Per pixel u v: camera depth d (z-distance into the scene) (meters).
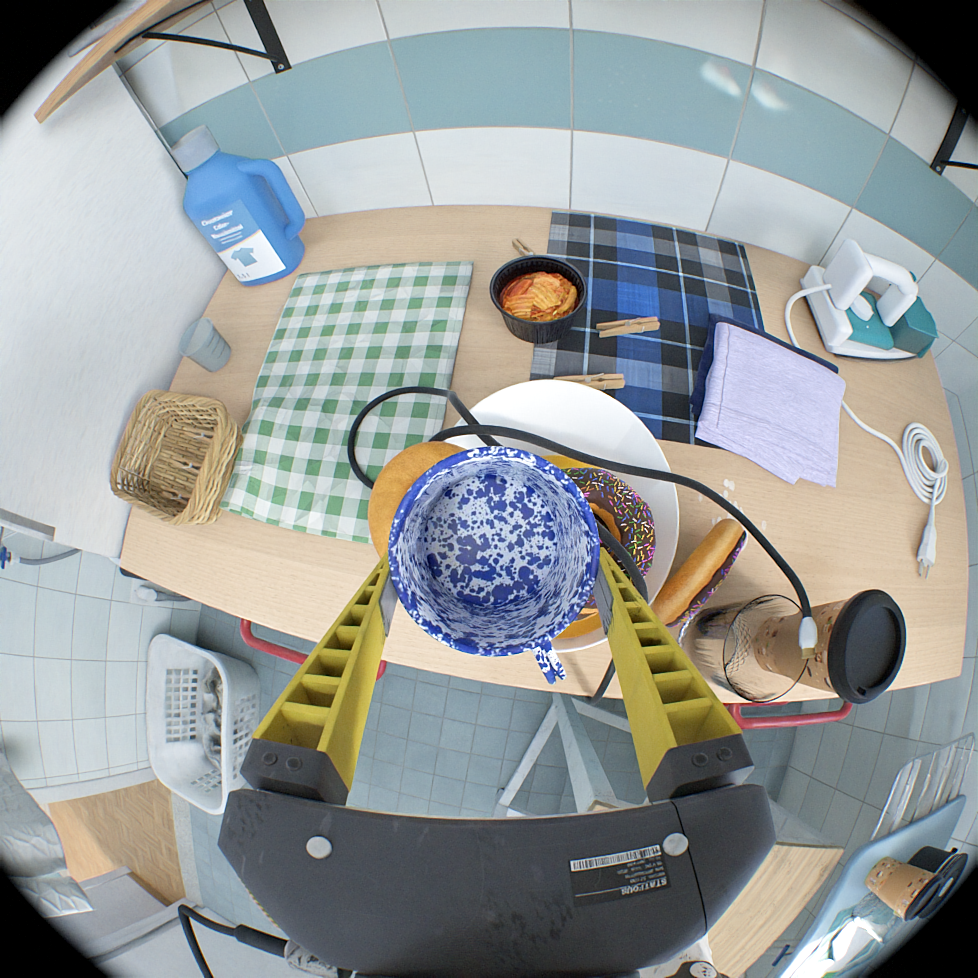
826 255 0.437
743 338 0.404
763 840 0.059
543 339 0.442
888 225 0.318
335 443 0.446
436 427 0.436
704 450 0.408
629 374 0.437
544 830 0.073
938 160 0.155
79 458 0.375
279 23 0.217
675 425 0.417
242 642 1.325
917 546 0.343
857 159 0.256
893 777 0.508
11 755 0.395
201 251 0.512
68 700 0.695
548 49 0.278
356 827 0.072
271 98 0.338
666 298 0.461
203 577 0.428
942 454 0.359
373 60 0.301
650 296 0.463
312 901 0.053
